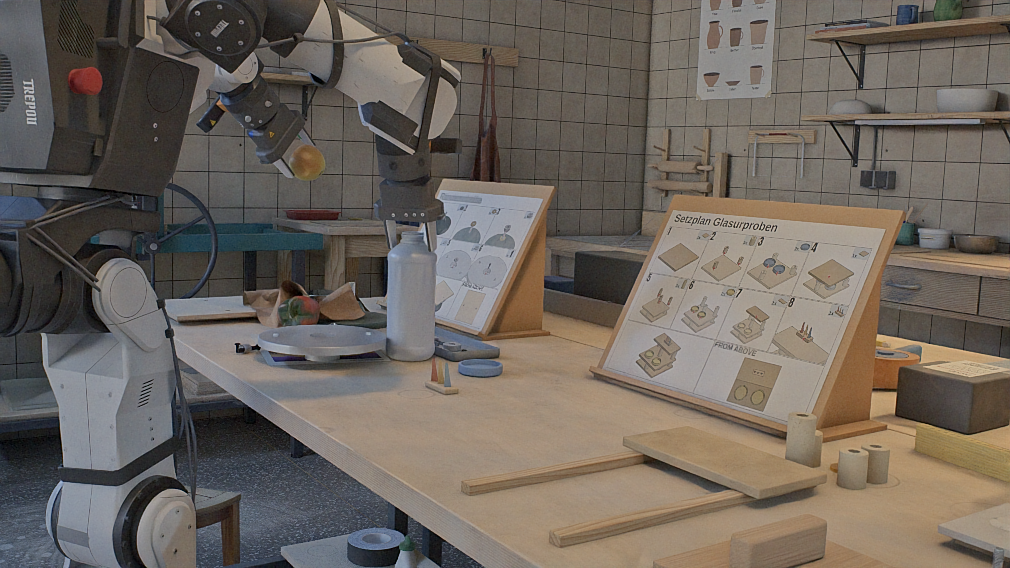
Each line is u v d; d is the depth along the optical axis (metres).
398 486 1.071
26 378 3.775
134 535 1.306
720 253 1.529
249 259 4.078
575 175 5.147
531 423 1.320
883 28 3.800
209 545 2.854
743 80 4.773
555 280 2.367
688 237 1.600
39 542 2.814
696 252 1.570
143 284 1.271
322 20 1.201
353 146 4.429
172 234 3.265
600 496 1.037
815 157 4.432
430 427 1.282
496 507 0.992
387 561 2.278
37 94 1.100
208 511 2.329
